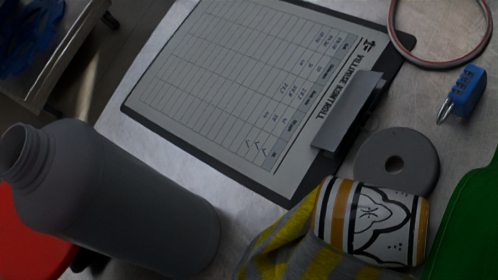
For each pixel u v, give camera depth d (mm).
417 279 391
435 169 416
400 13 507
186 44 516
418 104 458
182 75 497
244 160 445
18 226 323
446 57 478
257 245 399
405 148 426
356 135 446
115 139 474
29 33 1558
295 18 514
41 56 1507
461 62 468
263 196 428
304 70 482
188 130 465
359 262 350
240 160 445
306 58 488
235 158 446
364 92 445
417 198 368
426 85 466
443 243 361
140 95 492
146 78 502
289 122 458
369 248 344
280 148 447
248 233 417
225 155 449
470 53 469
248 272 373
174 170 451
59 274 309
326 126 442
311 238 335
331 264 346
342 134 426
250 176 437
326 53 489
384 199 355
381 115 456
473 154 433
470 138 439
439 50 482
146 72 506
